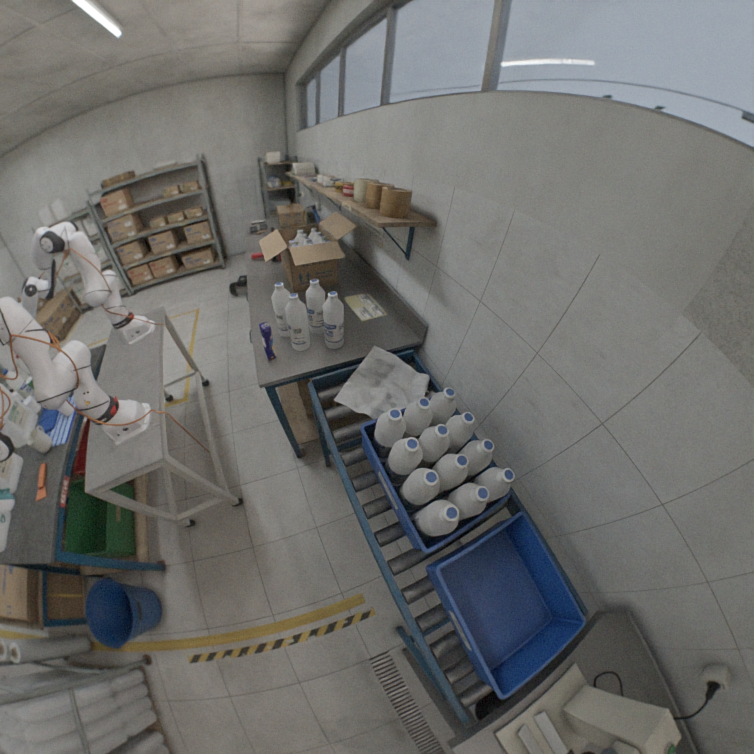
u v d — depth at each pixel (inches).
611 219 11.97
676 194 6.92
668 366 10.64
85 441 39.45
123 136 63.80
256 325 43.54
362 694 23.73
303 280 50.43
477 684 12.00
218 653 25.94
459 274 30.49
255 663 26.13
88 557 19.08
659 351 11.18
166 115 68.43
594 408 17.35
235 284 104.66
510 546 22.16
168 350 81.90
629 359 13.64
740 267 4.58
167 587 32.93
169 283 118.36
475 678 18.97
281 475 56.02
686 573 7.00
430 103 22.47
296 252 43.59
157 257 104.62
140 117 62.08
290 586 38.79
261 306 47.77
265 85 78.75
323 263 49.63
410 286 42.57
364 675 26.73
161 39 24.75
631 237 11.07
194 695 17.73
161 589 32.19
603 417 16.54
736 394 5.86
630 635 9.09
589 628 12.51
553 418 22.04
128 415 26.21
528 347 23.53
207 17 22.95
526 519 20.32
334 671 27.05
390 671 27.40
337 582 40.38
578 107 9.74
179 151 85.12
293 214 82.03
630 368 13.66
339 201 37.40
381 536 23.62
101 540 31.12
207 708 16.40
